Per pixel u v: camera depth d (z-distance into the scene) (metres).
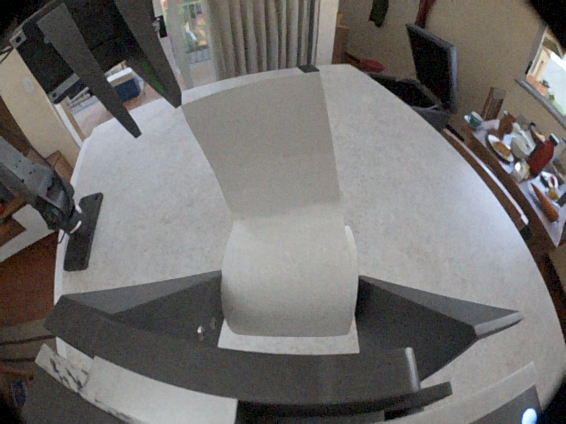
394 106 0.611
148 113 0.603
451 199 0.414
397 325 0.062
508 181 0.699
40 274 1.170
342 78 0.704
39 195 0.229
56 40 0.052
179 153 0.487
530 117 1.026
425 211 0.397
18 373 0.528
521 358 0.205
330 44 1.444
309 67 0.719
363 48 2.780
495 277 0.310
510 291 0.288
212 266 0.345
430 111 1.694
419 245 0.358
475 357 0.237
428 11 1.437
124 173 0.461
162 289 0.062
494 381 0.200
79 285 0.313
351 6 2.453
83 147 0.546
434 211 0.397
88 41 0.081
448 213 0.394
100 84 0.080
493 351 0.233
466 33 1.236
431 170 0.460
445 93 1.612
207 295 0.088
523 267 0.311
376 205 0.405
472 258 0.337
